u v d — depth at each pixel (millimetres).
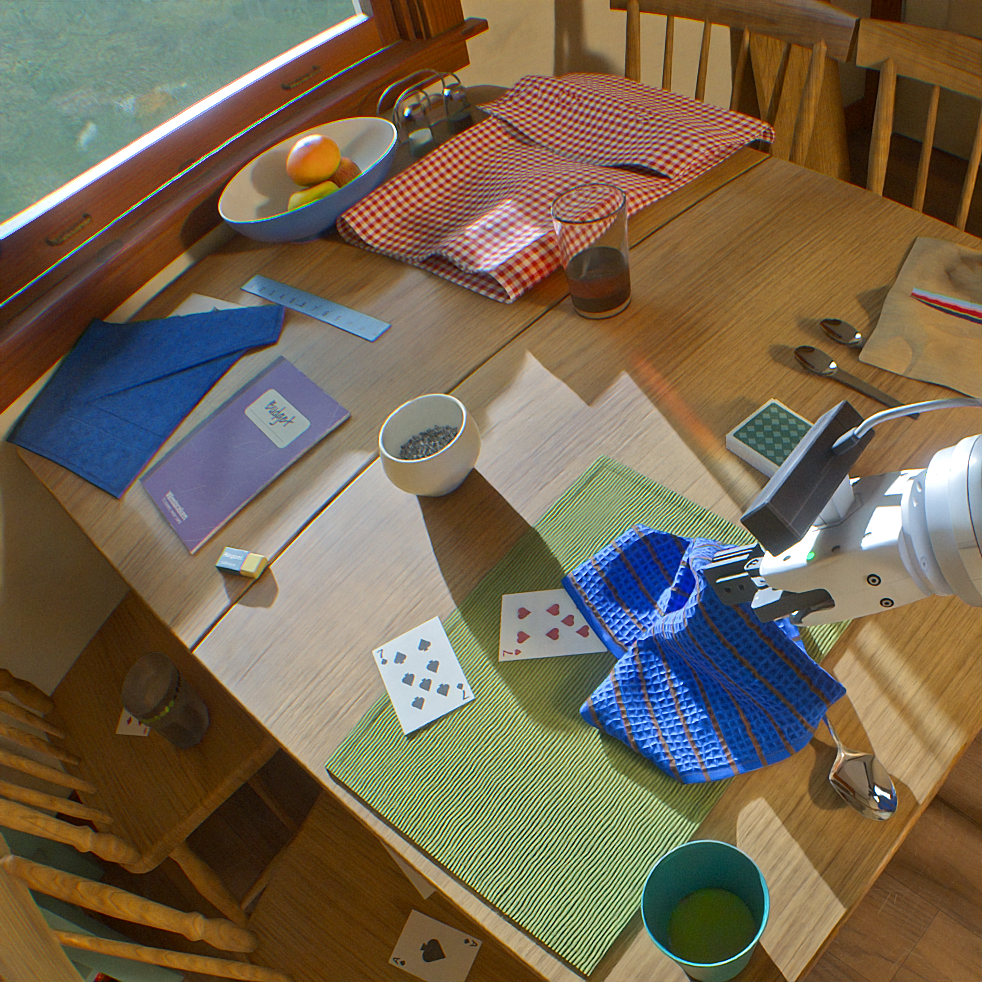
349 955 983
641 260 970
